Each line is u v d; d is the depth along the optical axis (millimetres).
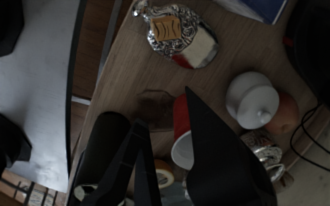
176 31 197
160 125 346
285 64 289
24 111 416
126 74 291
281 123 270
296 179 387
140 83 300
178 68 290
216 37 245
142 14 216
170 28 194
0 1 233
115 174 101
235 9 178
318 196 288
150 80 298
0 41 292
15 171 571
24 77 365
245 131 369
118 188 96
